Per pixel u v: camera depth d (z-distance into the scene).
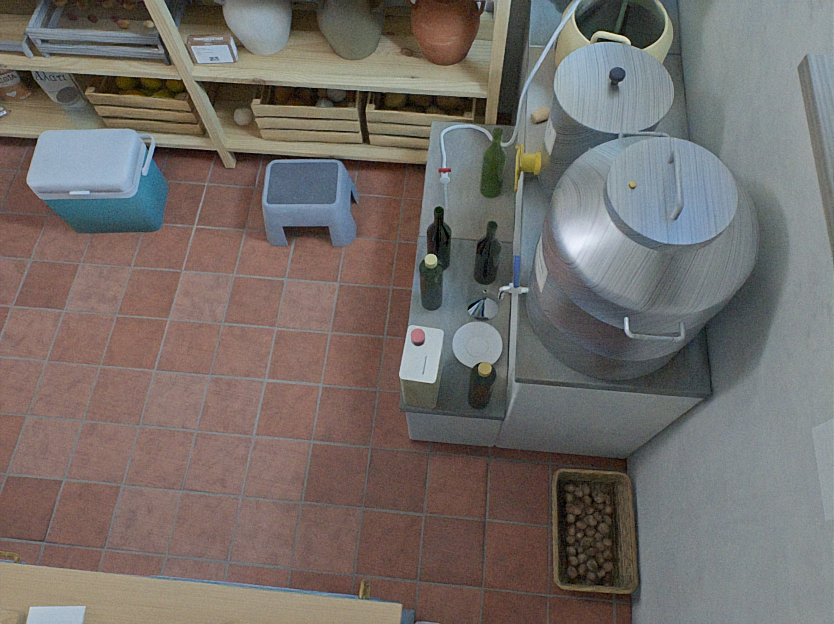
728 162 1.526
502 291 1.572
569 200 1.233
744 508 1.305
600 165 1.244
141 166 2.418
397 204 2.636
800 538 1.092
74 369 2.369
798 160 1.199
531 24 1.995
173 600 1.234
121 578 1.252
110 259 2.556
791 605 1.103
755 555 1.244
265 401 2.306
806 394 1.109
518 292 1.561
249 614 1.222
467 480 2.179
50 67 2.272
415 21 2.107
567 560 2.020
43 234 2.609
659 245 1.117
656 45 1.645
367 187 2.673
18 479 2.209
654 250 1.143
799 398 1.130
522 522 2.122
